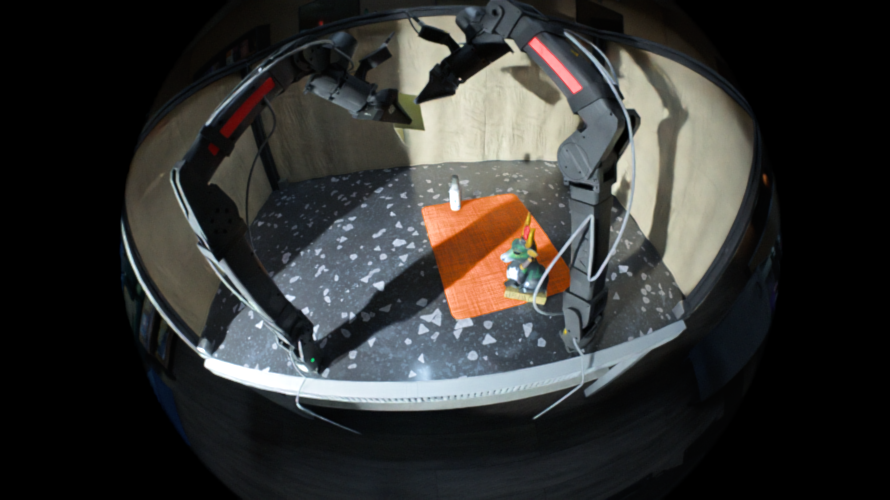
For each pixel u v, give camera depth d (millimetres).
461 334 522
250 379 413
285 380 430
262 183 896
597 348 474
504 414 1012
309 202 886
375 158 1000
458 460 859
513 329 525
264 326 517
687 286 523
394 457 863
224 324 504
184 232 445
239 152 710
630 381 1028
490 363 474
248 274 281
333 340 507
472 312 558
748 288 510
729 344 591
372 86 381
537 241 708
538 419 976
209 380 947
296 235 755
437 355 490
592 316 404
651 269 615
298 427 906
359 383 445
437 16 631
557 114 919
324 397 444
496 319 545
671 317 495
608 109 237
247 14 1241
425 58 747
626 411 912
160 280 314
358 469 797
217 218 207
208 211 192
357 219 798
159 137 244
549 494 675
